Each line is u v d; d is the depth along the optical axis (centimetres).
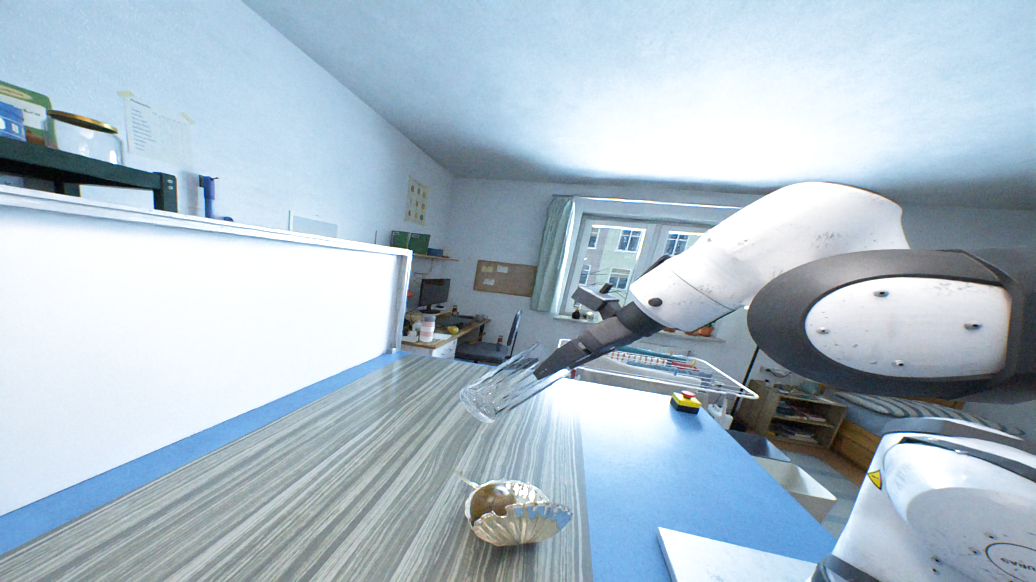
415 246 228.3
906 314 13.1
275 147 124.8
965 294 12.4
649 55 106.9
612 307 34.2
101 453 48.8
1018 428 202.1
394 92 149.9
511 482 55.6
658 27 94.9
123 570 35.7
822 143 152.3
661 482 63.1
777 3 82.9
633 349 169.2
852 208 19.9
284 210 134.7
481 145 203.6
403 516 47.5
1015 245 213.6
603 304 34.3
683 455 74.2
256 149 118.2
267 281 69.2
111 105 81.8
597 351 31.3
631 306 31.9
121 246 45.7
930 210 219.7
